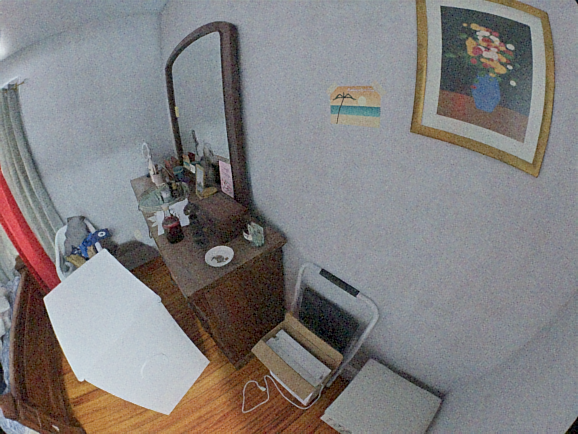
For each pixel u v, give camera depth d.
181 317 1.464
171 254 0.808
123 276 0.773
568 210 0.159
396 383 0.599
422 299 0.531
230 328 0.916
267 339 0.828
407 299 0.575
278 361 0.703
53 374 0.568
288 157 0.739
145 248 1.936
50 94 0.786
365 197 0.571
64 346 0.403
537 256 0.240
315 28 0.445
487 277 0.357
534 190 0.227
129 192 1.652
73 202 1.261
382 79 0.400
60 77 0.791
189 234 0.929
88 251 1.163
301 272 0.918
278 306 1.165
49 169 1.005
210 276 0.716
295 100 0.611
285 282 1.132
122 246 1.748
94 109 1.147
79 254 1.162
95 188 1.392
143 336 0.662
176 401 0.845
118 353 0.537
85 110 1.090
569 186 0.150
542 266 0.229
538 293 0.237
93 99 1.104
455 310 0.448
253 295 0.943
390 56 0.358
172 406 0.809
